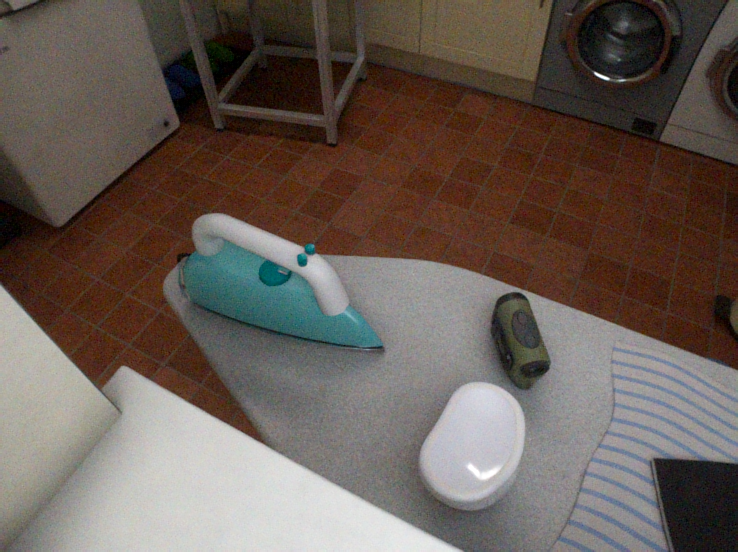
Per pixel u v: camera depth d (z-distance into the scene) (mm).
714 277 1802
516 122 2402
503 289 712
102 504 316
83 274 1887
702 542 492
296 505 315
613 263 1855
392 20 2466
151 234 2006
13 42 1572
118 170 2154
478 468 474
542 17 2110
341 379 632
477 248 1918
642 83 2087
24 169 1759
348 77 2428
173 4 2659
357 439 585
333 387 626
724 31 1848
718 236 1928
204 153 2316
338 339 644
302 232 1992
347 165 2239
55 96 1762
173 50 2770
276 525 308
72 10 1698
